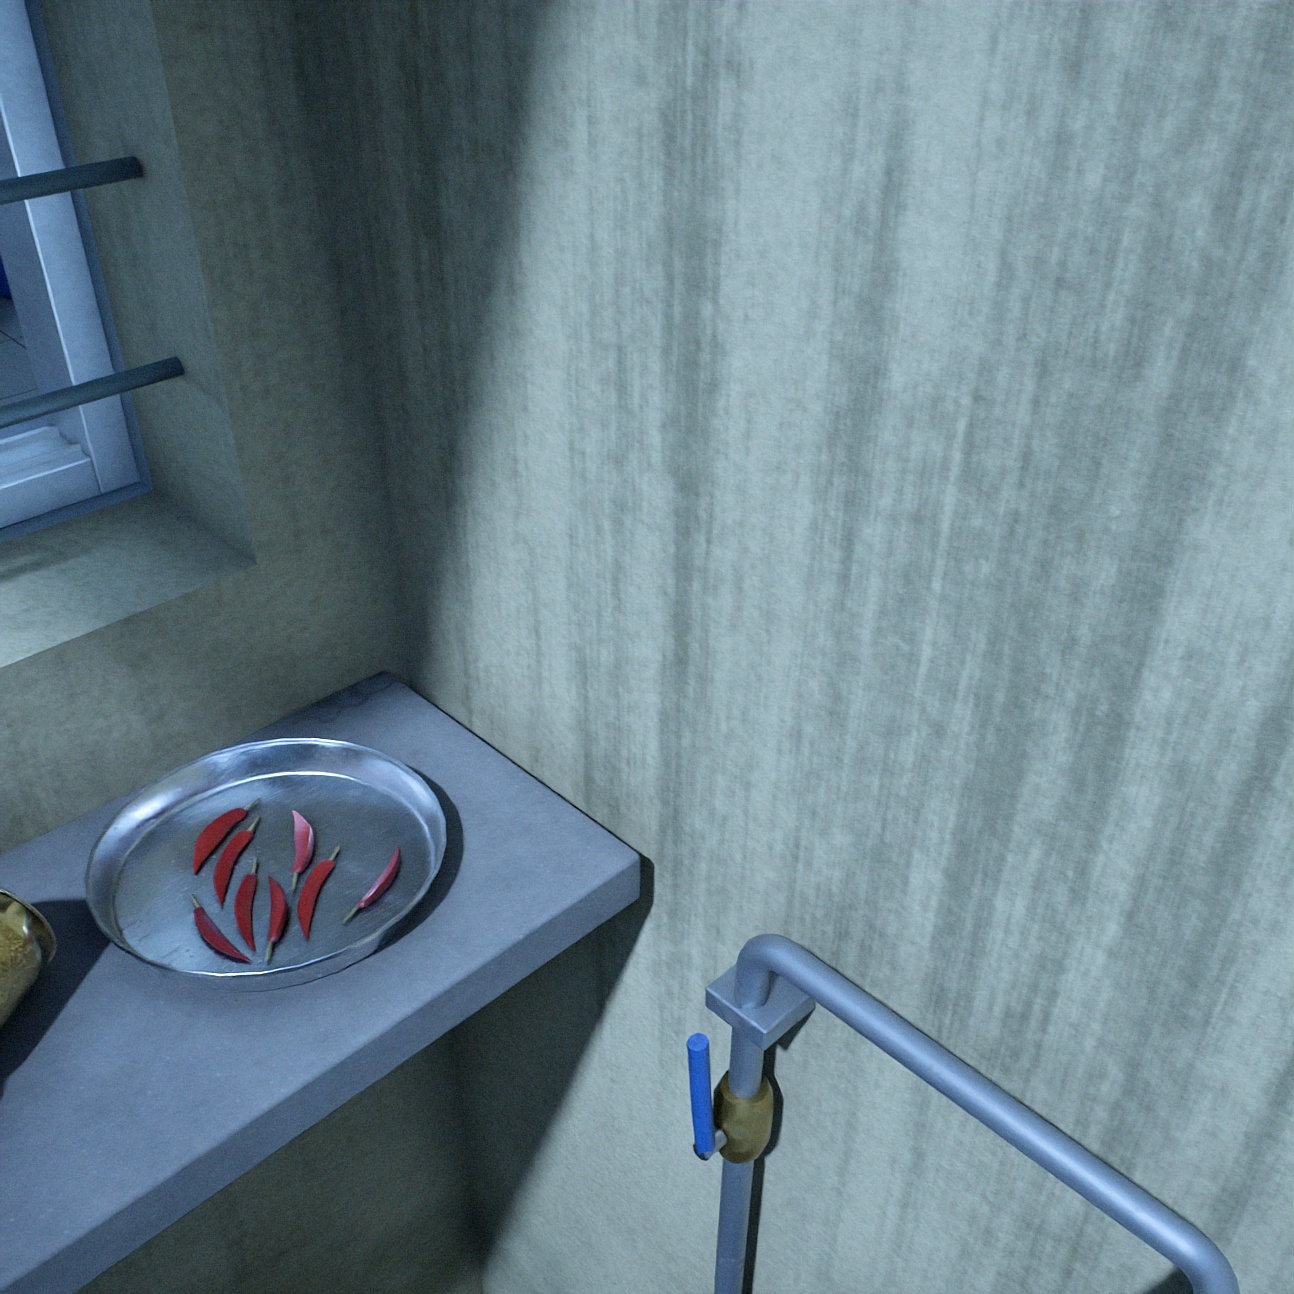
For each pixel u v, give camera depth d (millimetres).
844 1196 943
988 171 536
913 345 596
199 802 887
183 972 752
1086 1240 785
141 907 815
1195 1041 662
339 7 755
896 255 581
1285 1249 682
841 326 617
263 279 804
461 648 968
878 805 742
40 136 810
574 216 702
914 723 696
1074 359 546
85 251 860
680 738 838
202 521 918
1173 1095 688
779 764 784
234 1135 709
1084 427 557
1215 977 636
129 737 875
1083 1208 775
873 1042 761
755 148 607
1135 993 675
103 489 938
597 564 818
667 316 689
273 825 876
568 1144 1220
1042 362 557
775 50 577
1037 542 597
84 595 849
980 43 515
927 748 698
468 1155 1402
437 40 714
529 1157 1294
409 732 959
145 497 941
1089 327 536
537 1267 1409
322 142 793
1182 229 495
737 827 838
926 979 780
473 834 886
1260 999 624
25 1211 663
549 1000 1119
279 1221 1218
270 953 794
